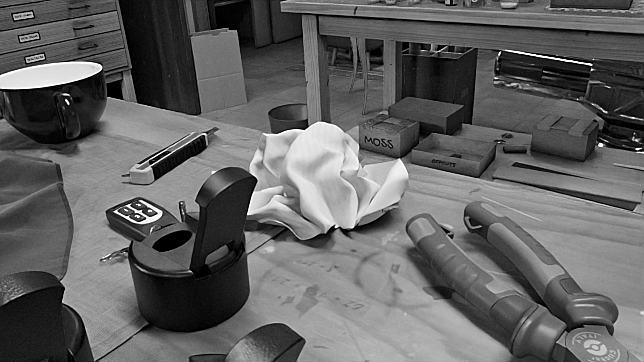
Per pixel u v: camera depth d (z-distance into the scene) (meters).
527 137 2.132
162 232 0.324
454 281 0.298
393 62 2.399
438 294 0.314
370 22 1.743
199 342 0.288
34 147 0.563
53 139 0.560
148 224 0.379
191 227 0.329
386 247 0.362
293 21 5.063
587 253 0.344
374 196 0.382
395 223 0.390
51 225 0.406
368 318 0.298
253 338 0.154
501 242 0.330
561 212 0.393
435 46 2.685
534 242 0.316
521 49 1.499
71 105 0.512
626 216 0.383
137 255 0.291
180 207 0.367
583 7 1.397
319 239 0.375
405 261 0.346
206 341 0.288
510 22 1.428
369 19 1.741
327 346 0.280
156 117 0.639
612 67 2.237
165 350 0.283
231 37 3.149
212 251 0.281
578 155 1.899
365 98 3.010
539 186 1.727
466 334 0.283
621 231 0.366
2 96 0.526
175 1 2.890
